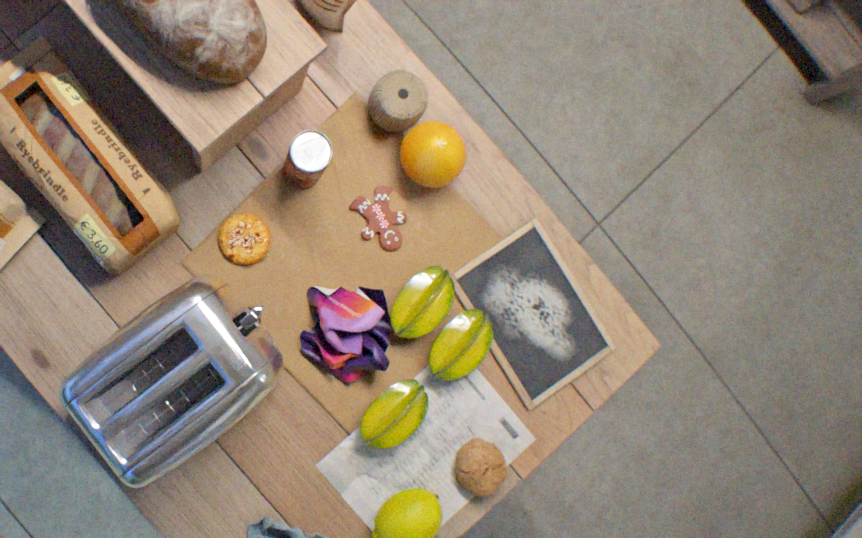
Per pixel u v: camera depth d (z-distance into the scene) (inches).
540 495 76.67
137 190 42.14
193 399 43.93
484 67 79.45
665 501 76.64
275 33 39.08
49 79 43.58
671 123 79.20
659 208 78.60
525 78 79.40
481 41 79.63
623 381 45.47
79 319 45.59
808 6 72.34
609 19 79.90
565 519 76.51
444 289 44.14
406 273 45.82
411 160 43.62
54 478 76.62
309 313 45.65
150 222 42.37
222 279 42.03
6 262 45.30
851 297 78.08
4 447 76.79
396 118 43.76
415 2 79.87
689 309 77.93
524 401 45.07
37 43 46.03
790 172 78.94
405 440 43.65
